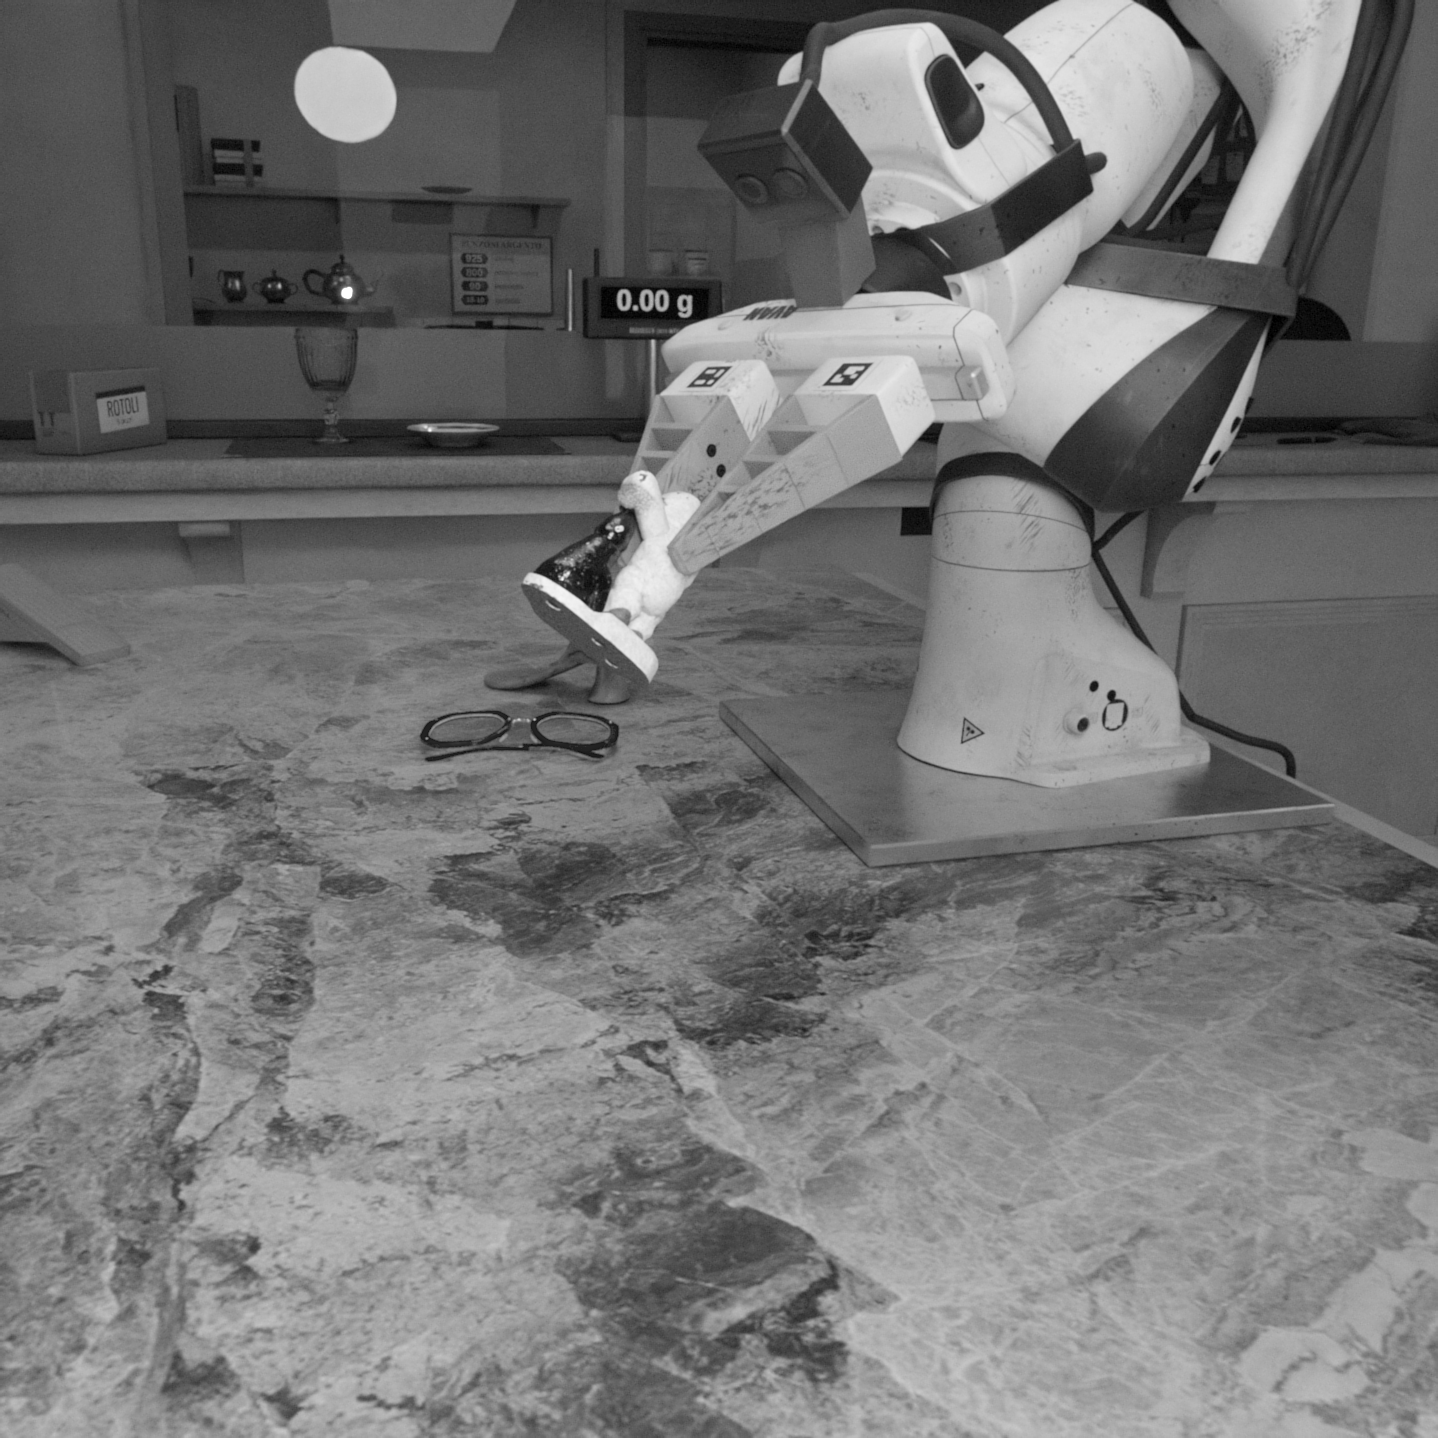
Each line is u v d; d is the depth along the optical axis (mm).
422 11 4613
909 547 2311
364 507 1871
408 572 2118
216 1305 460
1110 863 845
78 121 1968
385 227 4767
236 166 4470
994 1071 611
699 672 1273
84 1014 646
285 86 4574
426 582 1663
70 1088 585
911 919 763
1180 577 2411
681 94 7301
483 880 805
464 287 4874
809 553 2270
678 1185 528
